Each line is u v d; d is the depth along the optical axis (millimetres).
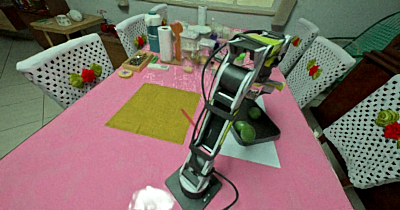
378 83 1339
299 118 764
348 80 1613
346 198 504
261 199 493
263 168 568
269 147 637
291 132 705
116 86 871
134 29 1262
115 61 2299
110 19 2425
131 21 1212
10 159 527
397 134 730
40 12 2293
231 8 1983
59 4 2290
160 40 1029
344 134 956
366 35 1965
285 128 723
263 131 695
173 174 512
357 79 1523
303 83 1248
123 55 2198
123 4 2119
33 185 486
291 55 1591
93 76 919
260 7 1955
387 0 1733
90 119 684
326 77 1001
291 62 1588
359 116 920
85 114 700
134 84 904
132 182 502
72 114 687
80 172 518
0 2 2423
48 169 521
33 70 641
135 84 905
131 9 2262
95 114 708
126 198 469
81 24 2044
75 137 614
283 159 603
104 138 617
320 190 525
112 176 513
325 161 595
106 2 2272
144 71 1023
